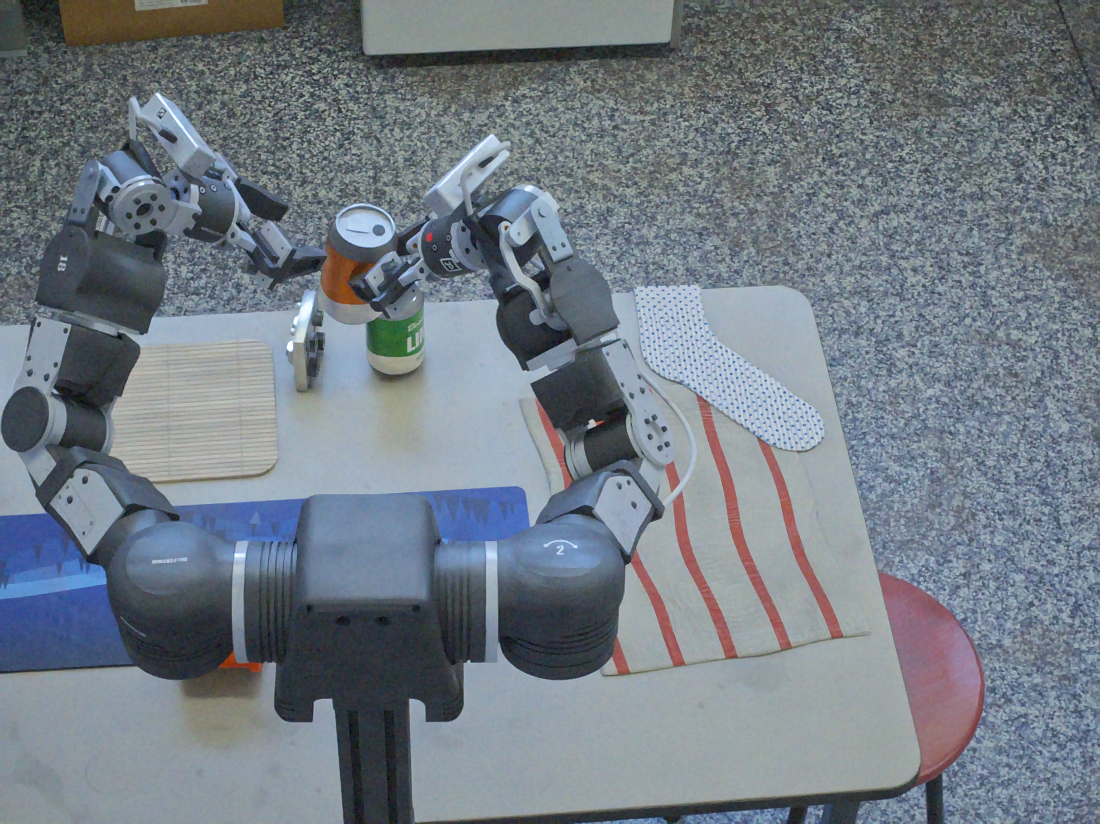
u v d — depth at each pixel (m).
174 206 1.953
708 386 2.574
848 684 2.316
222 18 4.096
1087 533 3.413
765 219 3.841
